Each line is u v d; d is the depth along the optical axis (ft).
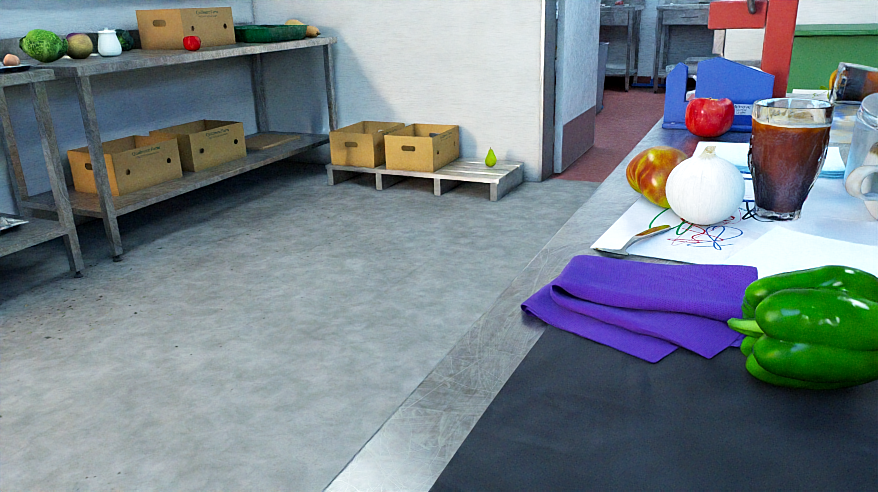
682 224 2.613
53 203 10.280
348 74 14.525
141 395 6.518
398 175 13.767
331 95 14.370
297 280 9.085
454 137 13.506
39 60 9.670
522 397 1.531
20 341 7.672
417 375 6.695
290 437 5.809
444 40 13.359
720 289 1.909
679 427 1.407
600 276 2.011
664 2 25.197
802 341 1.404
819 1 10.534
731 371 1.605
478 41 13.070
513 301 2.018
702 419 1.430
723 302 1.830
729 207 2.464
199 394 6.500
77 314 8.302
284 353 7.205
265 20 14.997
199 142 11.914
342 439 5.758
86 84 9.177
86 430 6.006
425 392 1.568
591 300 1.891
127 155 10.571
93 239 10.992
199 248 10.414
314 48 14.684
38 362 7.199
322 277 9.155
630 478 1.265
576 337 1.789
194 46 11.095
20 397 6.557
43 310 8.447
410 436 1.412
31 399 6.516
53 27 10.938
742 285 1.923
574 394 1.535
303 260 9.782
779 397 1.497
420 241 10.379
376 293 8.597
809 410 1.448
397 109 14.284
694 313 1.789
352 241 10.483
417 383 6.556
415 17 13.468
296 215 11.860
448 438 1.402
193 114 13.825
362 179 14.088
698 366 1.631
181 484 5.285
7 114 10.138
